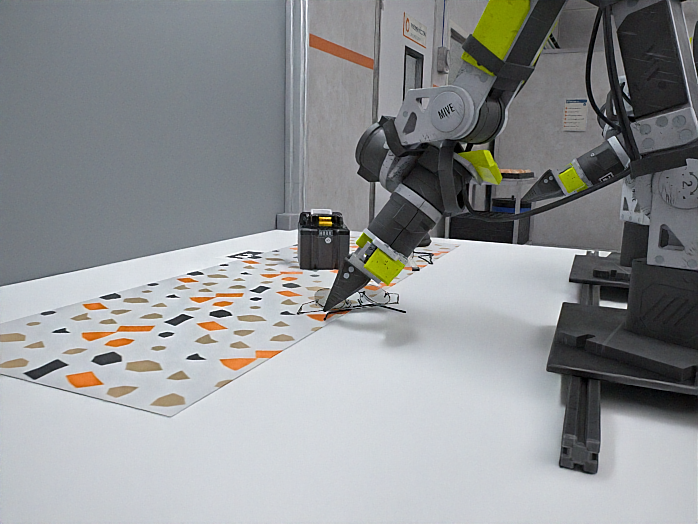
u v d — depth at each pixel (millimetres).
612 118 820
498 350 518
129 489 291
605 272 723
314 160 2680
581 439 320
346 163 2988
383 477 308
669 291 436
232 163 1138
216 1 1046
